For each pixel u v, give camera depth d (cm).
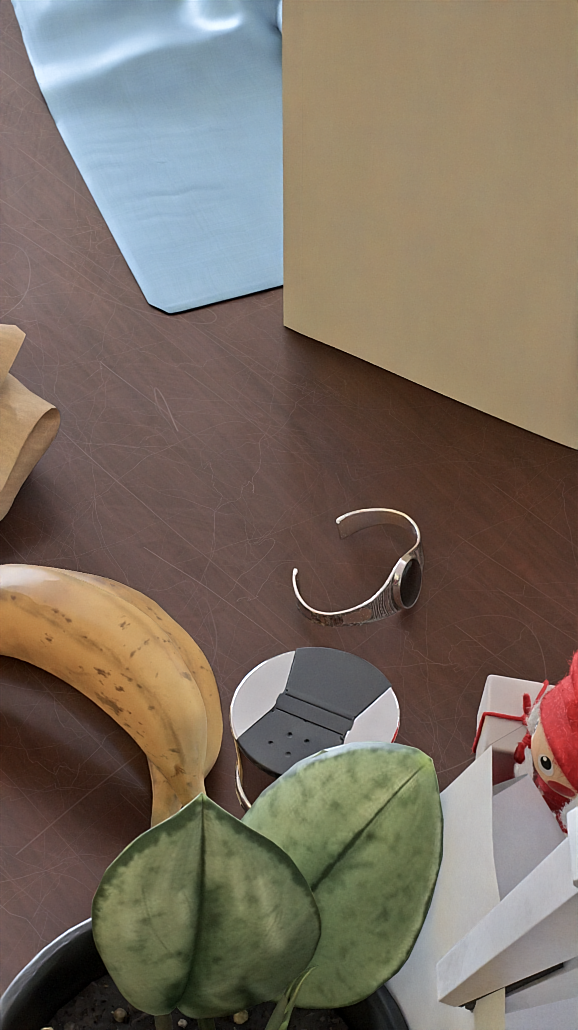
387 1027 57.7
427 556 83.8
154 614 77.4
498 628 81.2
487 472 87.0
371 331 90.2
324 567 83.4
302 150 85.7
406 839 55.5
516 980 49.4
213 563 83.5
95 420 89.2
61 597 72.9
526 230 81.6
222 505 85.7
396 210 84.8
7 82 106.1
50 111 104.1
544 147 78.5
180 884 53.8
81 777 76.3
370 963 55.9
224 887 54.1
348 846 56.5
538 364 85.8
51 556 83.8
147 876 53.4
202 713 72.4
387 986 58.8
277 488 86.4
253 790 64.3
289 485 86.5
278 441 88.3
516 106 78.0
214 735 75.2
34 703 78.7
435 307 87.1
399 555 83.8
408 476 86.8
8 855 74.0
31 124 103.6
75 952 59.4
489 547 84.1
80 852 74.1
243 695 64.3
